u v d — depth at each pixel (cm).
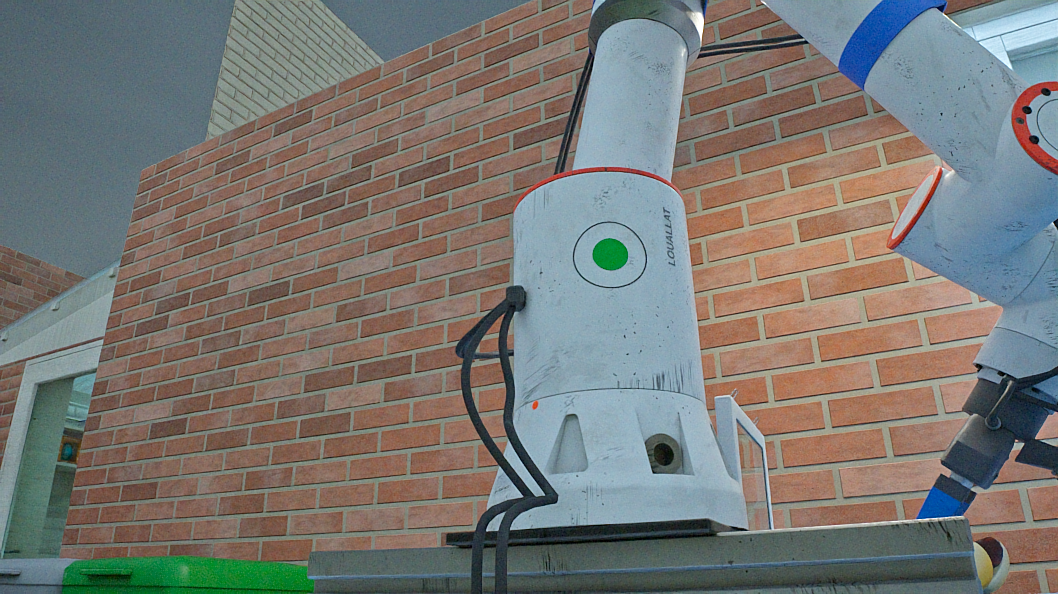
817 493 151.7
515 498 34.7
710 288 179.3
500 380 200.2
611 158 62.6
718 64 200.9
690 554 33.5
